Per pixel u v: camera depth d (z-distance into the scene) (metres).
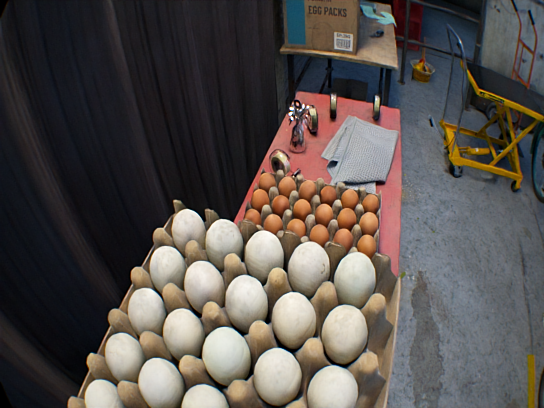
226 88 0.945
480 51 2.174
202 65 0.841
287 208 0.619
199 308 0.279
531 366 0.907
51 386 0.334
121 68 0.448
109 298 0.522
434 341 1.174
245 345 0.243
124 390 0.201
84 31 0.353
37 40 0.297
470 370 1.030
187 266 0.327
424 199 1.761
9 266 0.306
